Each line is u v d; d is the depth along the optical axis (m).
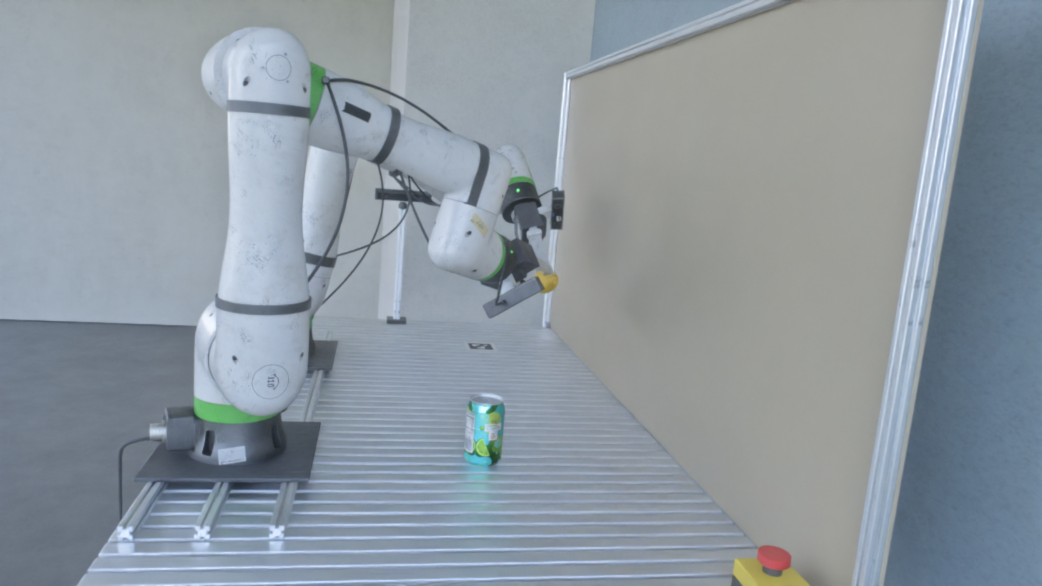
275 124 0.980
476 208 1.339
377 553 1.029
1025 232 0.976
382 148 1.249
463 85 2.900
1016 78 1.001
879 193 0.892
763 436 1.123
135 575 0.926
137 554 0.975
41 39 4.866
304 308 1.048
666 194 1.546
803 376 1.028
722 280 1.280
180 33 5.005
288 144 0.995
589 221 2.091
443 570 0.993
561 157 2.410
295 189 1.020
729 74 1.292
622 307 1.781
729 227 1.264
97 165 5.054
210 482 1.197
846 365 0.937
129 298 5.236
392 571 0.980
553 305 2.455
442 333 2.288
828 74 1.005
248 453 1.202
